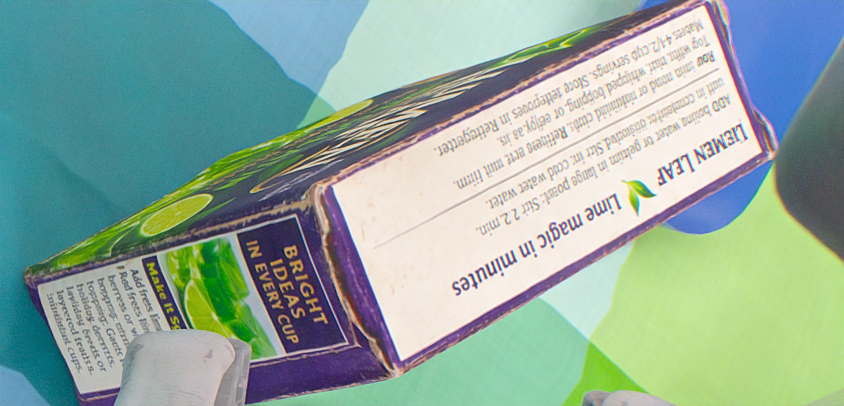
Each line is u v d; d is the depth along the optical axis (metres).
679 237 0.386
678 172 0.283
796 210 0.082
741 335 0.393
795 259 0.403
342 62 0.348
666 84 0.284
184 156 0.329
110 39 0.325
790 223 0.404
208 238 0.269
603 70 0.277
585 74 0.275
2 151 0.313
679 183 0.282
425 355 0.255
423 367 0.349
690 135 0.285
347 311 0.252
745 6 0.389
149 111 0.327
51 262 0.305
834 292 0.409
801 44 0.396
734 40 0.387
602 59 0.277
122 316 0.291
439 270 0.257
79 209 0.319
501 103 0.266
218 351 0.222
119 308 0.291
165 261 0.278
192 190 0.307
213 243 0.268
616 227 0.275
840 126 0.077
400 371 0.253
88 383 0.306
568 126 0.272
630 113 0.279
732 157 0.289
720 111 0.289
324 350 0.259
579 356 0.368
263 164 0.300
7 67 0.315
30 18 0.318
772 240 0.400
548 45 0.293
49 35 0.319
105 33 0.325
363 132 0.280
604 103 0.276
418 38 0.357
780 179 0.083
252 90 0.338
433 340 0.256
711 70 0.289
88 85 0.322
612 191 0.275
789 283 0.402
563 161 0.271
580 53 0.276
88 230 0.319
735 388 0.390
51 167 0.317
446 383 0.352
